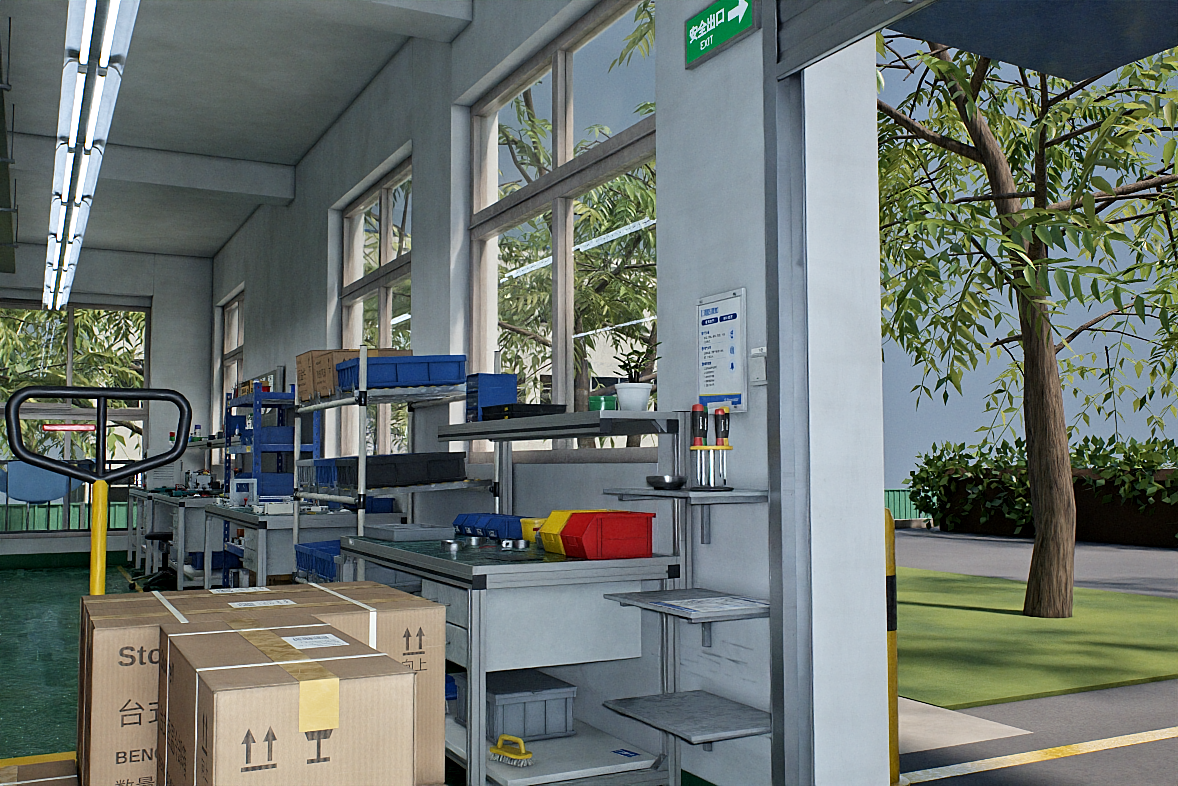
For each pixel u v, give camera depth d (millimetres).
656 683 3379
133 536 11600
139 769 1788
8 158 7025
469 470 4858
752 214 2989
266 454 9018
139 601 2109
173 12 5475
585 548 3089
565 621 3061
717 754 3074
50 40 5833
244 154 7985
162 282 11730
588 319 14160
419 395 4690
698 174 3238
